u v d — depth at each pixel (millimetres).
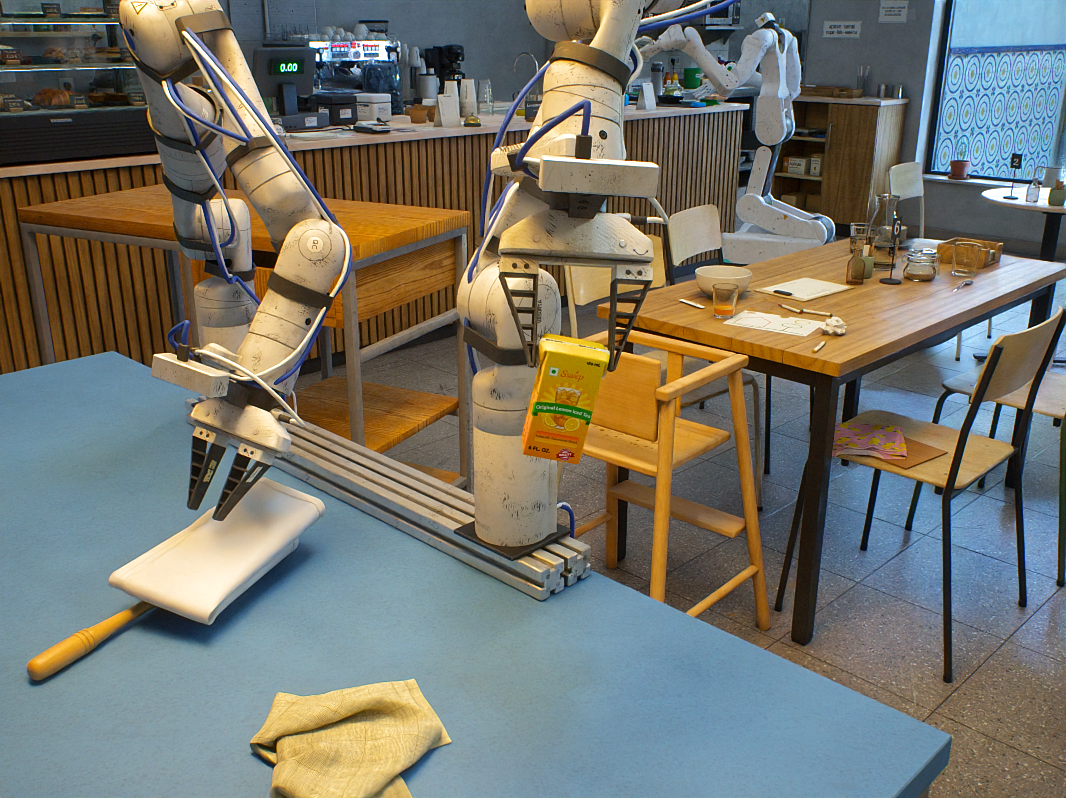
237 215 1571
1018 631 2617
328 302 1221
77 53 3613
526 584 1219
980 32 7513
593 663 1093
